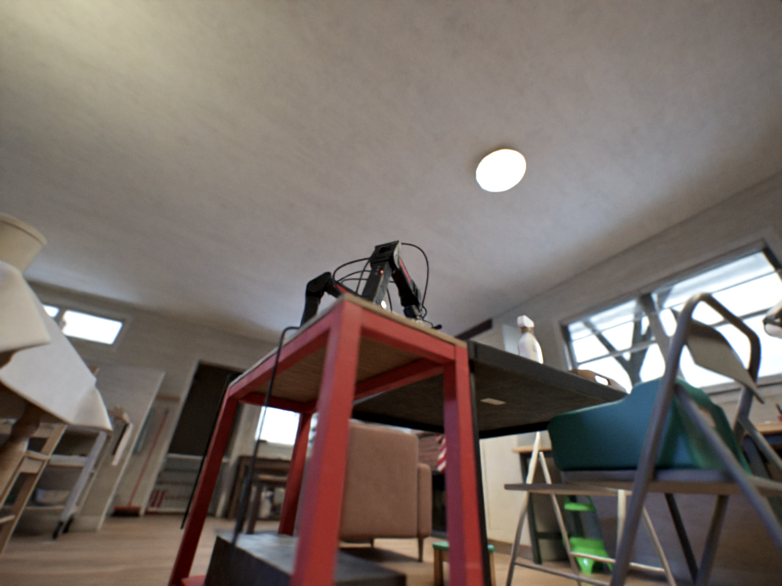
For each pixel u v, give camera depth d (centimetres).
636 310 299.2
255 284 414.3
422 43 185.8
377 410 145.0
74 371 123.2
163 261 382.4
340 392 50.8
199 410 632.7
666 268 286.4
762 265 238.3
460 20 176.3
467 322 470.2
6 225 78.8
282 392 115.9
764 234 239.4
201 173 271.4
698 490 74.7
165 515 428.5
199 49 195.0
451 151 241.9
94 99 224.7
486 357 80.3
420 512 226.7
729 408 228.3
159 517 400.7
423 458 445.9
